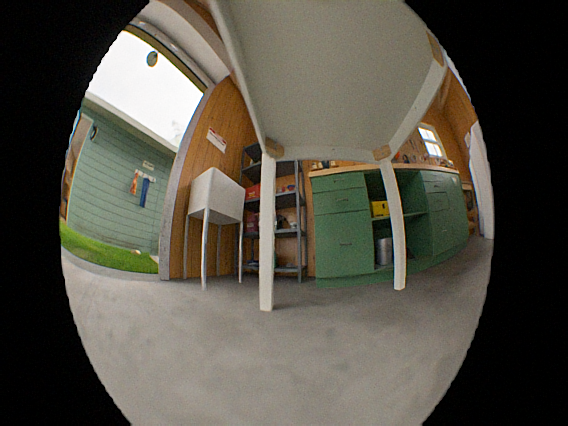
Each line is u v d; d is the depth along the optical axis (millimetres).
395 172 782
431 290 231
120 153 884
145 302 309
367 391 87
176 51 436
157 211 2102
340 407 83
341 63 268
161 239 769
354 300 599
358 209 906
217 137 1545
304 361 246
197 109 1070
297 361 250
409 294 362
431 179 513
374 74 241
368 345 224
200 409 65
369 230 839
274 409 108
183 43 434
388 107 348
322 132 661
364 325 334
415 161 998
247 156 2327
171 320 309
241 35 193
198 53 699
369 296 584
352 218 919
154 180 1972
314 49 246
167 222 838
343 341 292
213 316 467
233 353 268
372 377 113
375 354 176
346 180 984
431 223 503
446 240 342
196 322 375
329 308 577
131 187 1324
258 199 1623
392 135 497
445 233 361
